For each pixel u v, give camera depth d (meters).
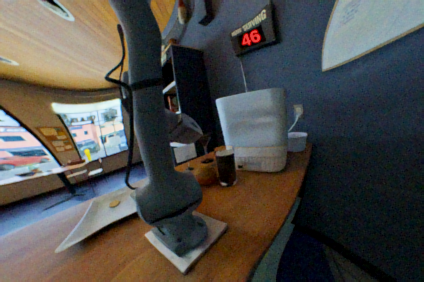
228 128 0.472
